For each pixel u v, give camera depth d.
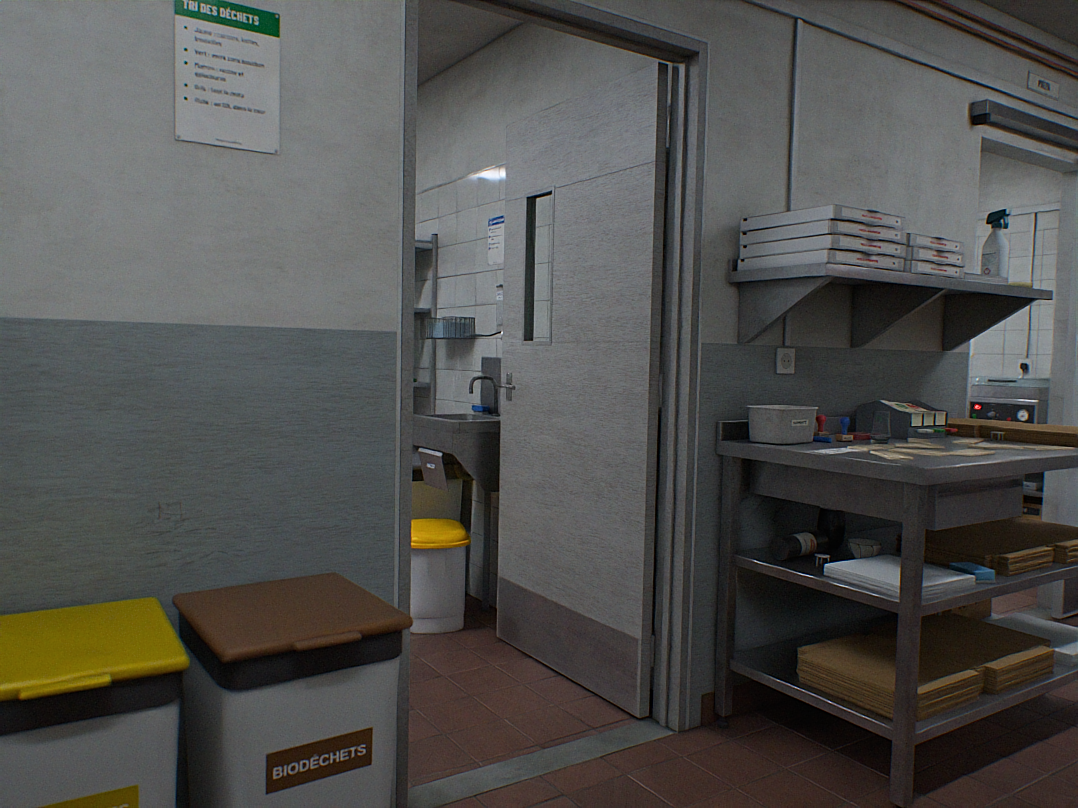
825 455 2.250
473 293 3.932
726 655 2.592
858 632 2.886
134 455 1.691
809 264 2.321
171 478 1.732
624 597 2.705
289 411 1.858
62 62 1.582
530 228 3.181
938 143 3.137
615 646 2.746
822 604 2.926
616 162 2.707
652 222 2.565
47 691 1.235
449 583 3.441
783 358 2.724
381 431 1.981
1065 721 2.720
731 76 2.534
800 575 2.370
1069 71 3.582
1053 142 3.597
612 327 2.737
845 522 2.683
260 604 1.643
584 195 2.855
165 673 1.358
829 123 2.792
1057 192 5.071
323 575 1.866
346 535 1.949
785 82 2.664
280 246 1.825
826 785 2.275
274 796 1.476
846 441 2.628
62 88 1.584
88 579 1.659
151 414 1.704
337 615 1.585
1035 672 2.476
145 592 1.718
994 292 2.748
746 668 2.545
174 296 1.714
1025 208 5.211
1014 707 2.822
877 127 2.933
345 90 1.883
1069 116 3.643
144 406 1.696
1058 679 2.509
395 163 1.959
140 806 1.353
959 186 3.230
